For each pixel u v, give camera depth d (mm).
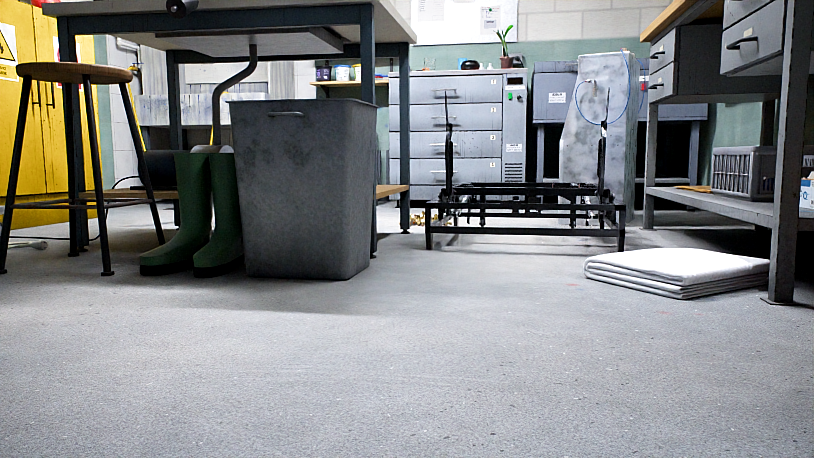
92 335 1234
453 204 2287
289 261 1784
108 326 1299
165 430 802
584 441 764
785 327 1269
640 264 1646
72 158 2144
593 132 3082
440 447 749
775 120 2901
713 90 2411
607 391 925
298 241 1768
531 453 733
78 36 3474
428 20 4811
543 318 1341
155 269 1848
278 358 1083
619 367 1030
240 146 1758
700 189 2465
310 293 1599
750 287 1651
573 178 3147
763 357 1081
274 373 1008
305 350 1127
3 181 2985
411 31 2635
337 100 1679
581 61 3072
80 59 3490
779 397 904
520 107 4020
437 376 990
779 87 2371
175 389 942
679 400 892
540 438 772
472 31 4764
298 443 762
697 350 1119
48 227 3173
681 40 2410
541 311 1402
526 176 4830
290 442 764
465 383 959
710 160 3845
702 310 1408
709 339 1186
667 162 4464
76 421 833
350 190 1728
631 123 3179
